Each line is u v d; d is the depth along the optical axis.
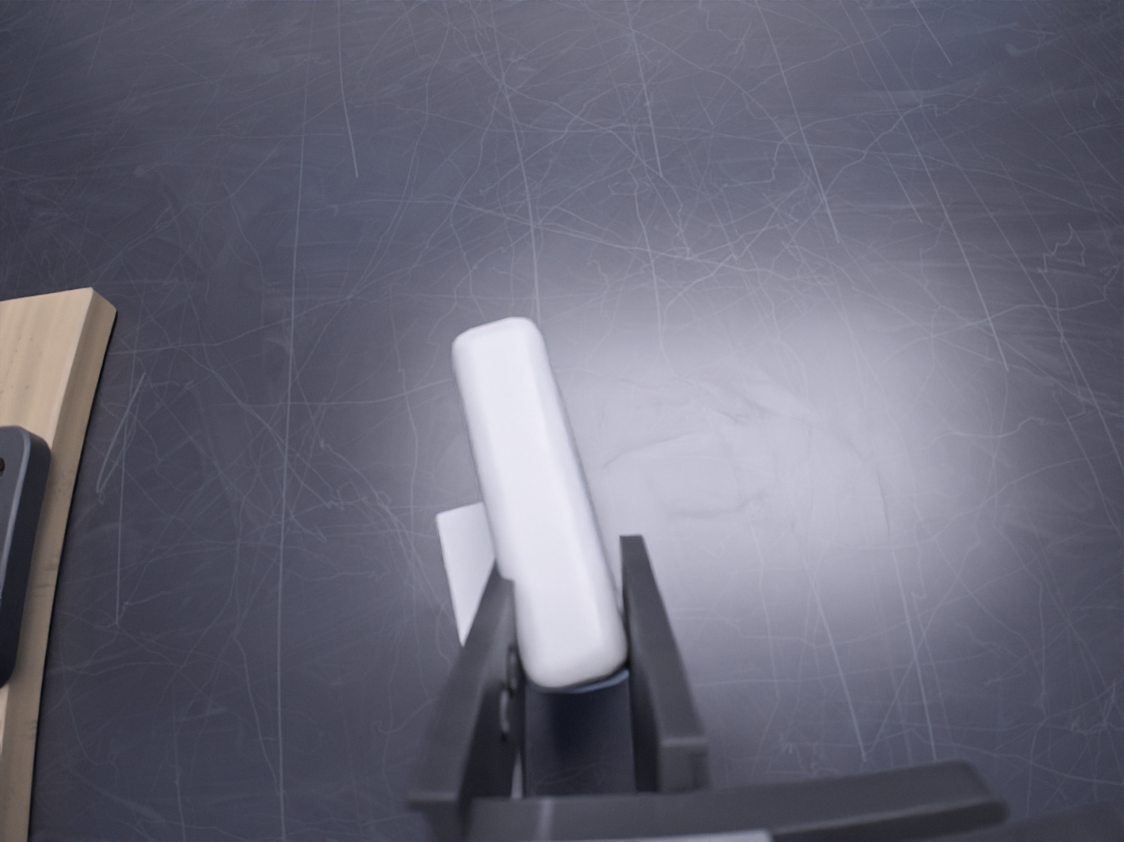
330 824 0.158
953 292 0.192
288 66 0.261
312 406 0.201
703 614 0.168
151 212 0.240
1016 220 0.199
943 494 0.171
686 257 0.206
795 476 0.178
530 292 0.207
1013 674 0.153
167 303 0.223
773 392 0.187
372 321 0.210
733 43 0.238
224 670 0.175
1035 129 0.211
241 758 0.166
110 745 0.170
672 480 0.181
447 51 0.252
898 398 0.182
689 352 0.194
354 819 0.158
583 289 0.205
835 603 0.165
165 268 0.229
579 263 0.209
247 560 0.186
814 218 0.206
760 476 0.179
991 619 0.158
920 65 0.226
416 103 0.243
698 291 0.201
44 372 0.199
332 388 0.203
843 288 0.196
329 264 0.220
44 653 0.180
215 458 0.199
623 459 0.185
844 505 0.174
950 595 0.162
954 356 0.185
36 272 0.238
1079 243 0.193
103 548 0.192
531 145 0.228
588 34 0.247
